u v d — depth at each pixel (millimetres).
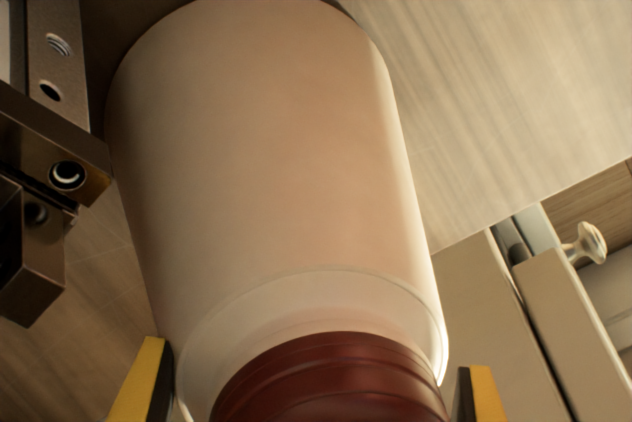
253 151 247
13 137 224
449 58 304
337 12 289
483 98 312
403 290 232
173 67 273
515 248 832
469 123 315
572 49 308
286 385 212
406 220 248
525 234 883
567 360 445
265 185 241
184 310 234
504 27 302
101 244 318
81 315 329
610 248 1359
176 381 236
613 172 1304
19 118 224
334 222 234
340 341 218
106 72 292
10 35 242
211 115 258
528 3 299
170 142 260
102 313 330
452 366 463
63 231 227
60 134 229
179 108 264
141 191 263
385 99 279
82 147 232
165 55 277
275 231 232
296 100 258
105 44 288
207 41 273
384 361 217
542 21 302
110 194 310
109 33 287
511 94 312
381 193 247
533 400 438
